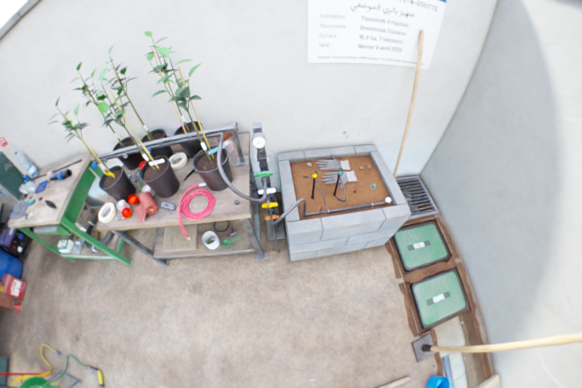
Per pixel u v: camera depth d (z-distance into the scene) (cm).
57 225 81.5
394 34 82.3
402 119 131.0
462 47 83.1
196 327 116.5
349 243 131.3
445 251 137.7
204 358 103.6
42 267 130.4
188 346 107.9
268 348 109.0
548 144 52.8
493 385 58.7
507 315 75.9
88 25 52.4
